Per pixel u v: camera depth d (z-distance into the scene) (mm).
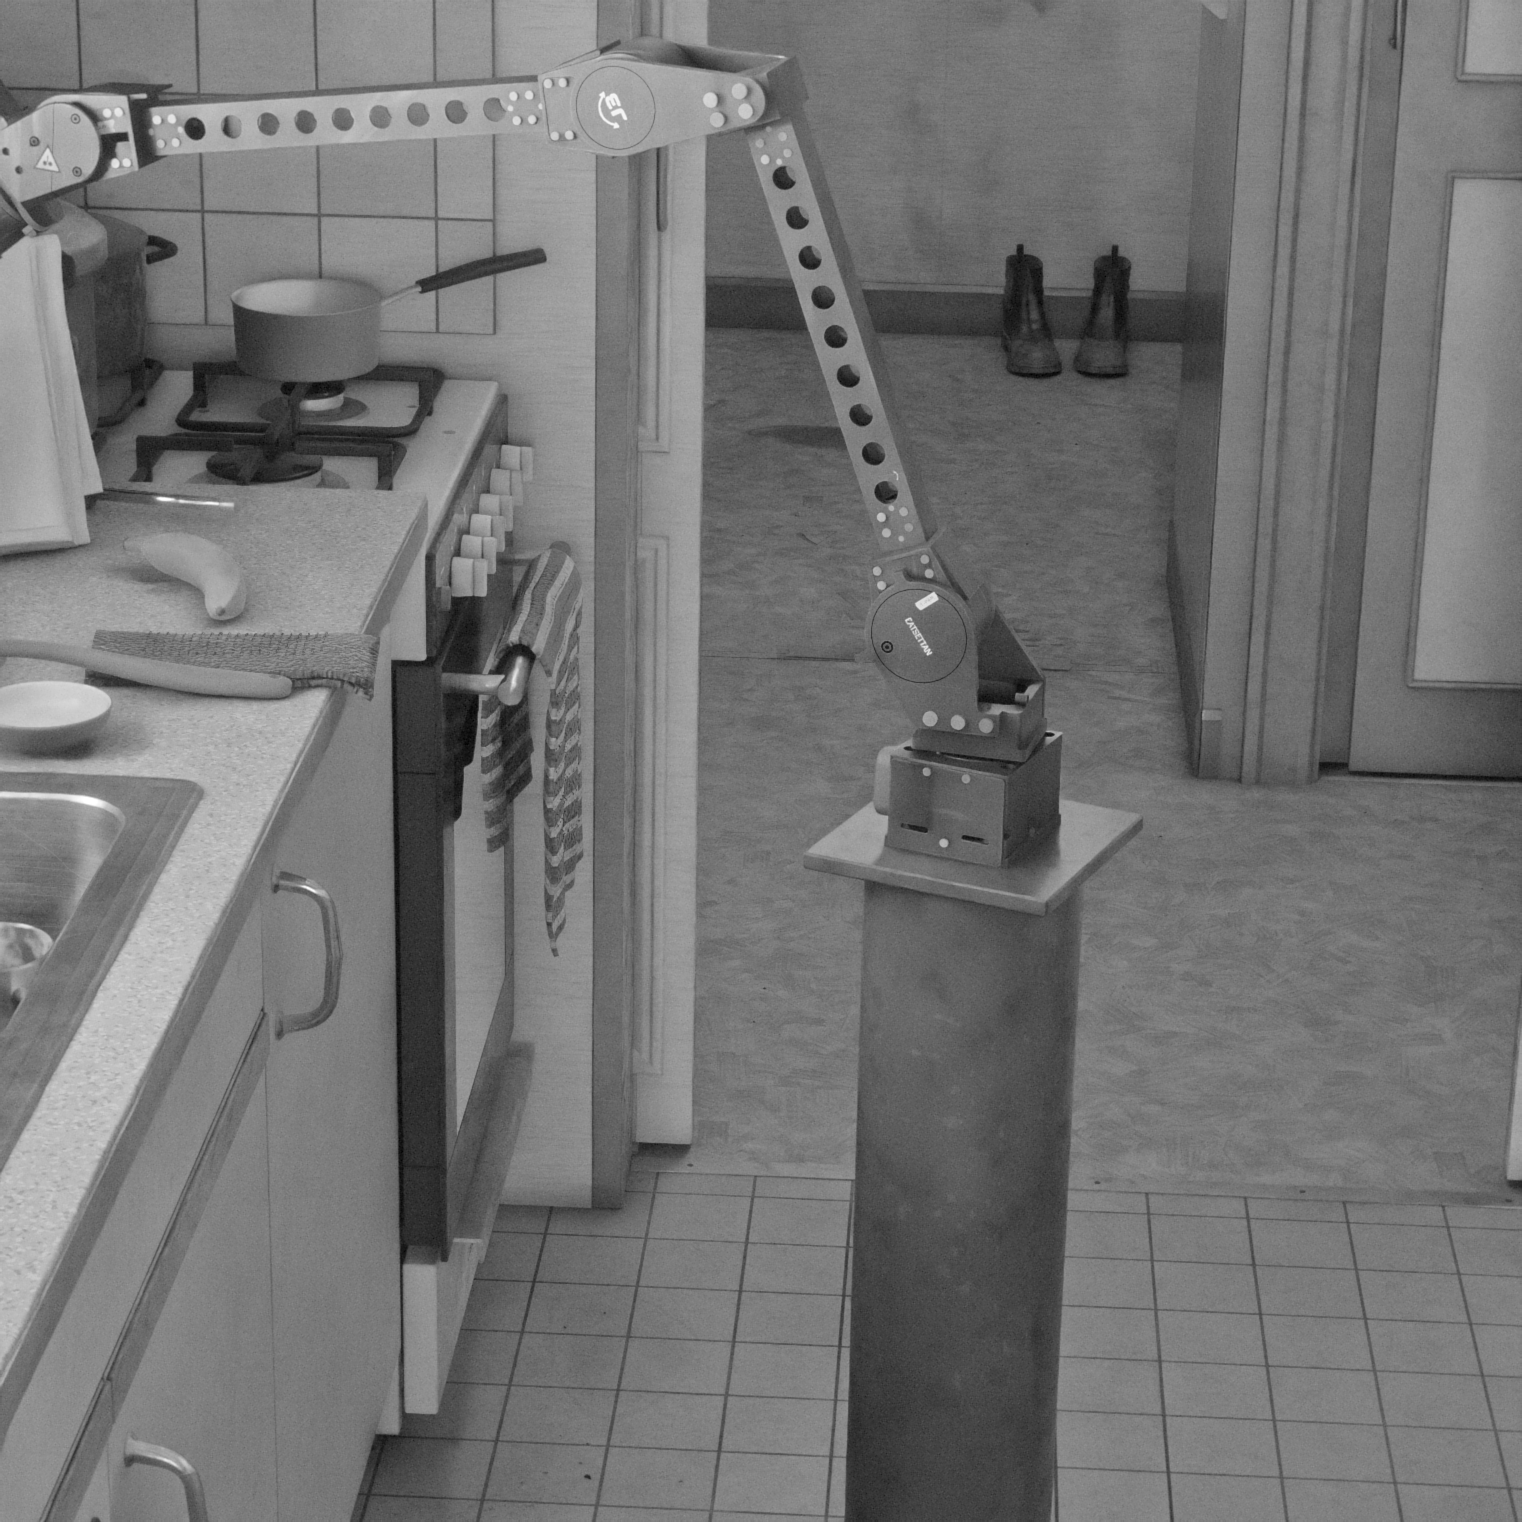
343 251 3577
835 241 2516
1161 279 7208
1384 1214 3931
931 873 2560
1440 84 4782
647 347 3734
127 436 3409
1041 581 5866
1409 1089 4210
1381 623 5025
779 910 4646
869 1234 2694
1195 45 7056
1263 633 5000
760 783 5043
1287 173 4794
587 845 3776
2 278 2926
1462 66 4767
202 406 3497
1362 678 5053
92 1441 2122
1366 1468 3467
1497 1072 4255
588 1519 3363
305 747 2582
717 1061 4243
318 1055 2875
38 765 2527
